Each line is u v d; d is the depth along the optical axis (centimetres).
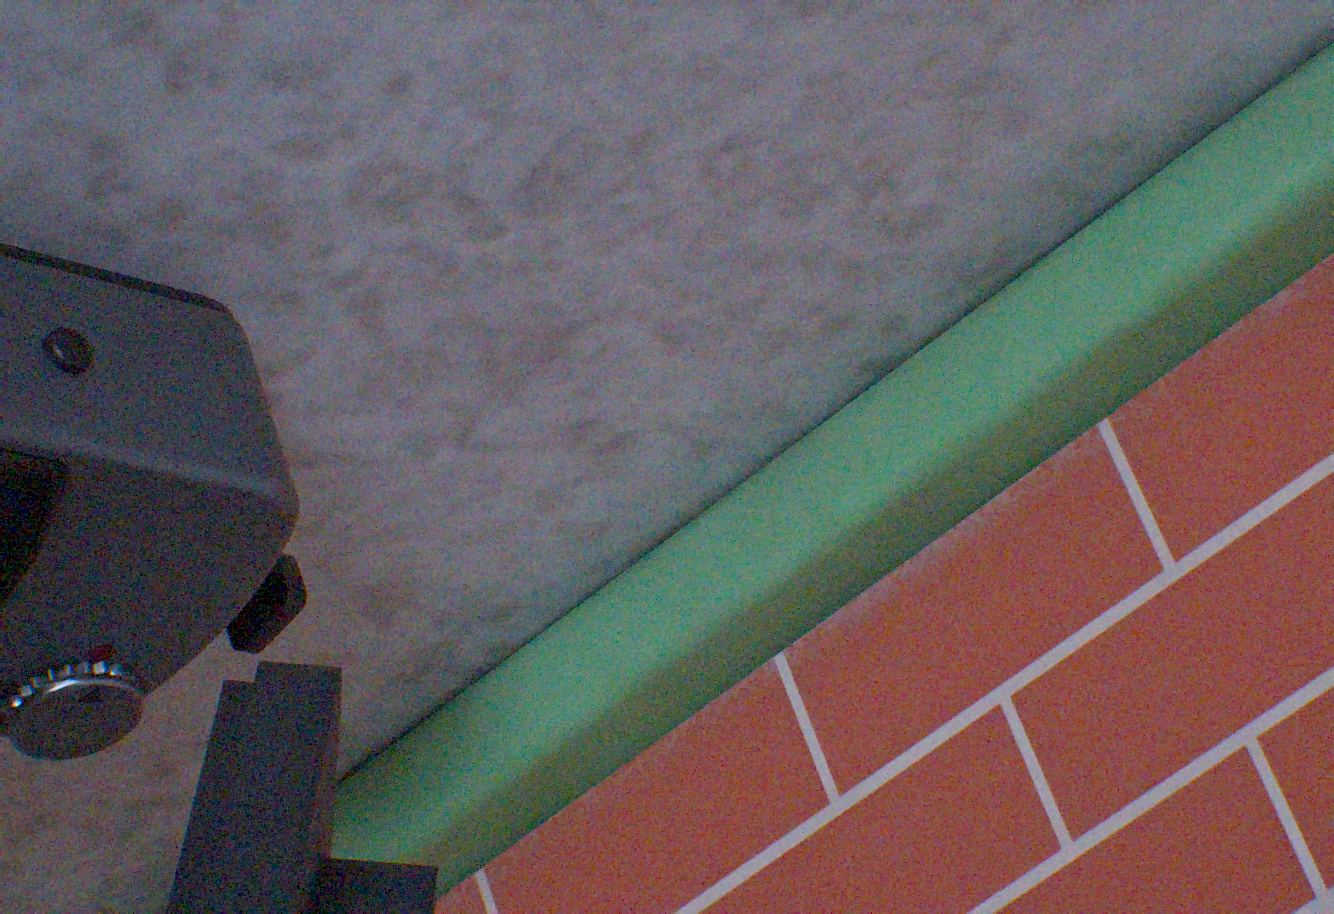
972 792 36.0
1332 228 35.3
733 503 37.5
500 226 33.5
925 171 34.7
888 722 36.9
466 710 38.8
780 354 36.3
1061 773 35.5
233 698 24.0
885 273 35.8
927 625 36.9
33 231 31.6
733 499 37.5
